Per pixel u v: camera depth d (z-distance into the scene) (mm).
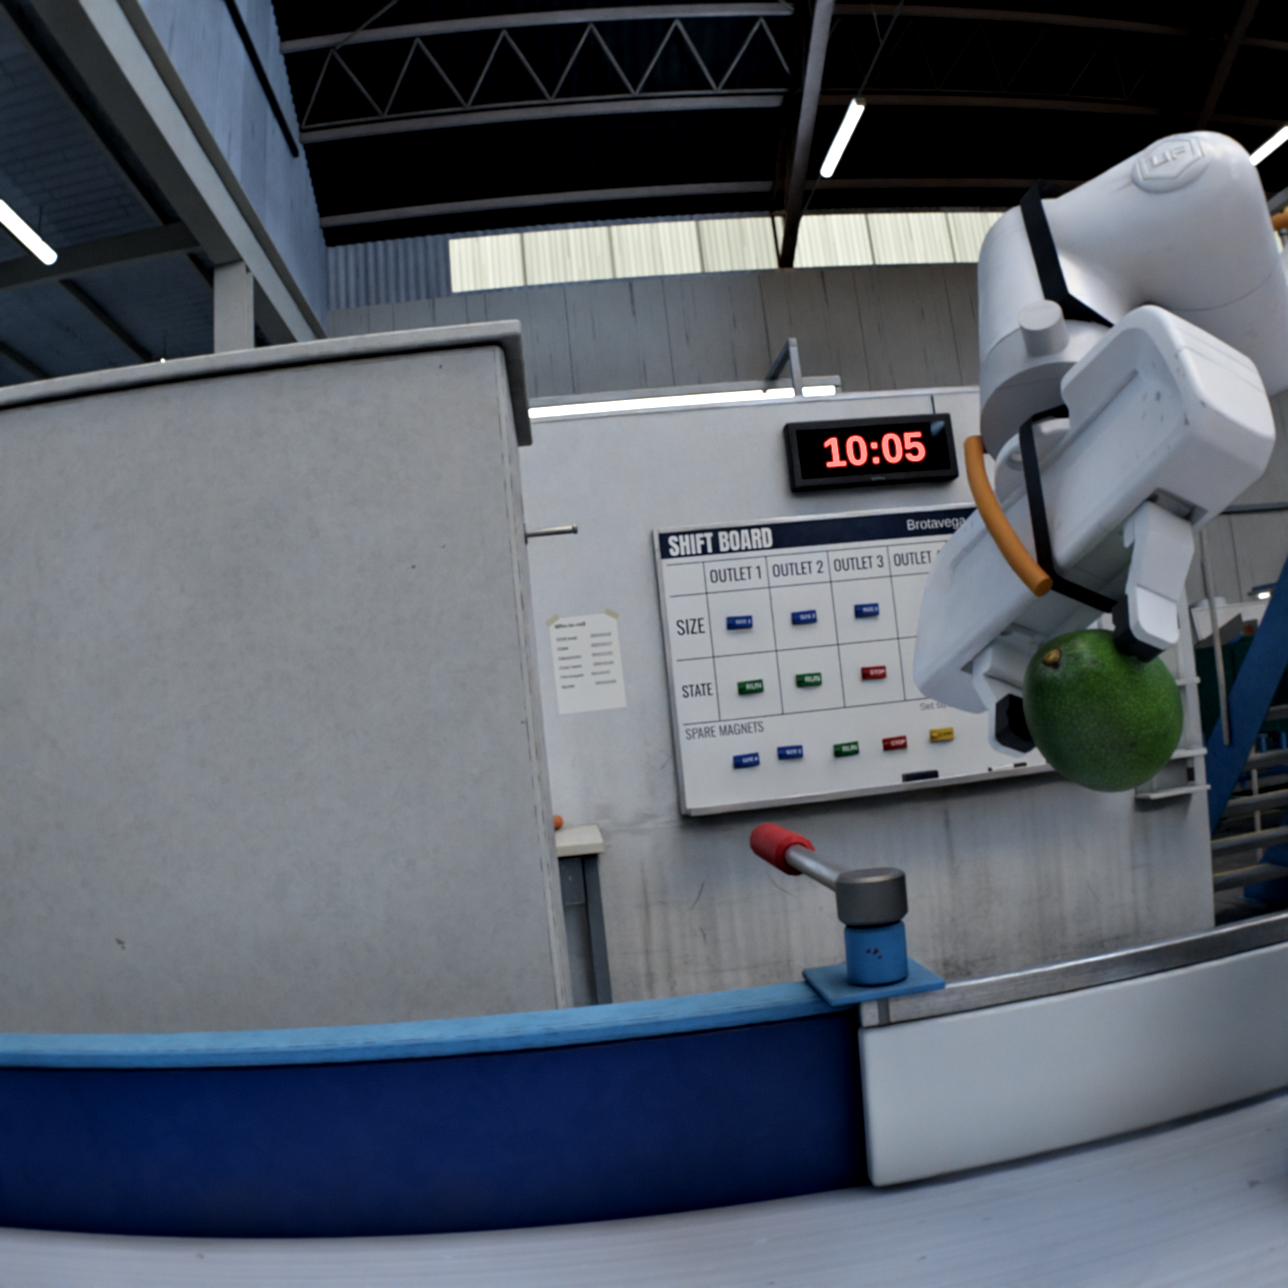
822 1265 486
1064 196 505
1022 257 499
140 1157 556
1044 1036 567
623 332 13323
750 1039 582
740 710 3657
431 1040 570
